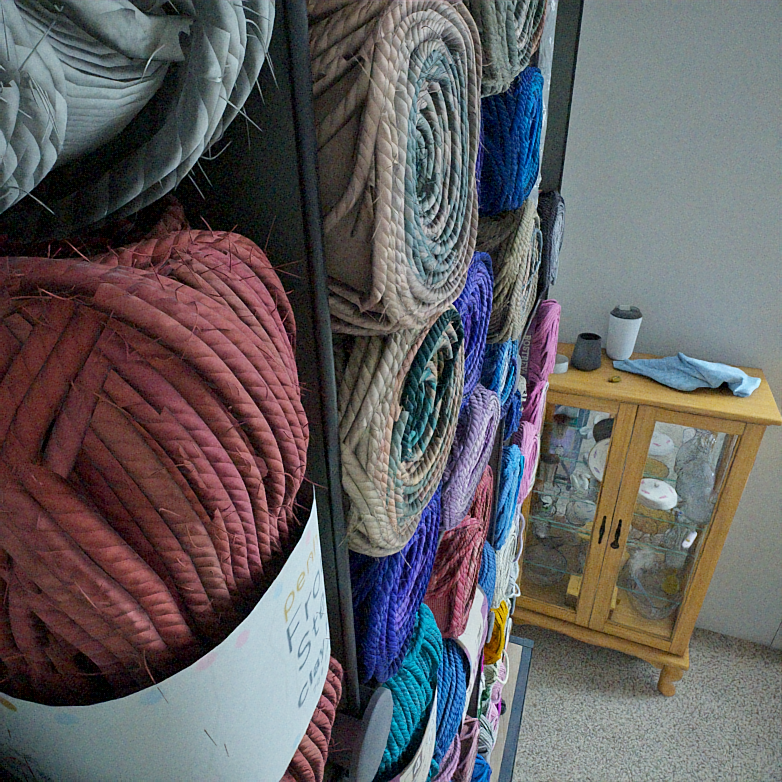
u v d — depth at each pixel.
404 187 0.120
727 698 1.790
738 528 1.797
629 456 1.486
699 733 1.697
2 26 0.054
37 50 0.059
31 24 0.057
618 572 1.679
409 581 0.225
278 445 0.099
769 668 1.886
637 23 1.306
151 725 0.092
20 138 0.065
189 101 0.080
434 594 0.368
